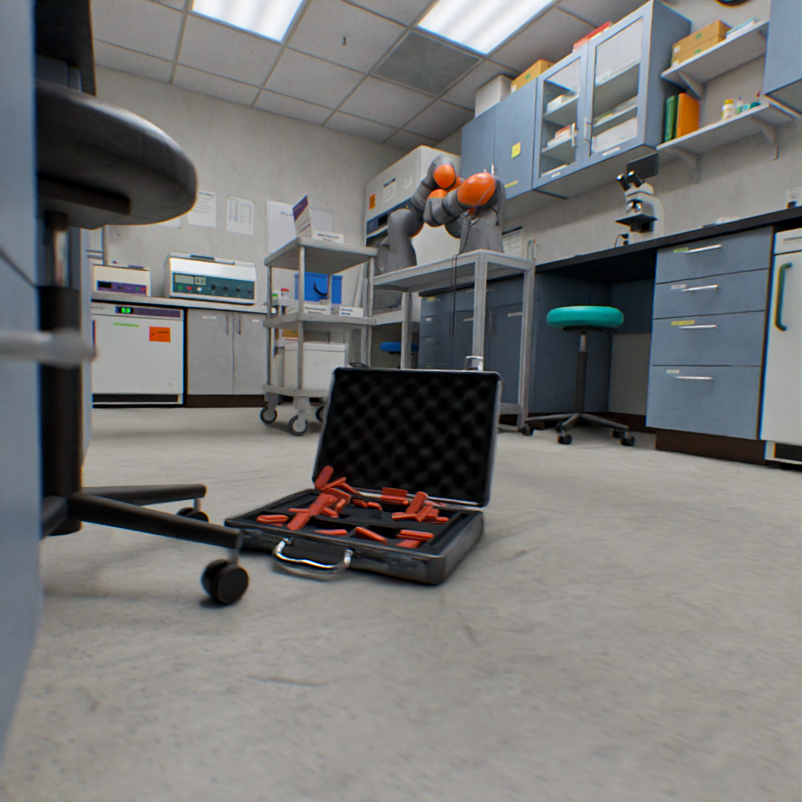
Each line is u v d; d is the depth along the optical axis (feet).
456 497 3.417
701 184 8.787
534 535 3.306
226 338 12.027
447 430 3.593
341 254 7.893
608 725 1.526
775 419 5.965
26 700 1.555
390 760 1.362
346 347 14.255
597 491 4.629
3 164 0.922
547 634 2.050
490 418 3.499
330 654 1.858
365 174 15.735
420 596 2.359
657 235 8.801
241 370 12.249
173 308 12.039
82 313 3.376
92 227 2.506
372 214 15.200
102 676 1.685
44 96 1.758
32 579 1.217
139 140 1.979
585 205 10.938
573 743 1.447
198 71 12.318
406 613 2.189
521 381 9.004
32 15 2.754
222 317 11.948
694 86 8.617
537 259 12.180
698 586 2.574
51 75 3.141
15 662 1.000
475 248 8.582
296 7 10.033
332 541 2.662
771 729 1.531
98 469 4.890
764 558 3.012
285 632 2.001
